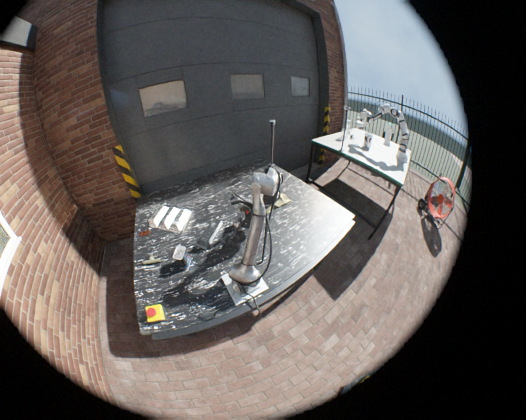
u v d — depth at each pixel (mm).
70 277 685
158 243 772
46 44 405
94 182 1244
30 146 610
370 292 571
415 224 746
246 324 763
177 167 1780
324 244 596
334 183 2083
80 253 994
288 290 952
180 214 919
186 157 1771
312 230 694
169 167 1742
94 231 1427
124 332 633
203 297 490
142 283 545
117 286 1065
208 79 1471
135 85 1225
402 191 1343
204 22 1139
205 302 469
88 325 495
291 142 2320
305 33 1525
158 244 765
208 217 926
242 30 1303
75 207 1198
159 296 492
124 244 1596
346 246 1119
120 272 1227
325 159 2612
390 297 370
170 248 738
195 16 1072
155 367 387
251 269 448
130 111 1317
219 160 1956
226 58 1422
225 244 732
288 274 521
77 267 848
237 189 1147
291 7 1243
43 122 758
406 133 754
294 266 547
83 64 759
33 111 612
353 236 1181
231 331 726
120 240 1646
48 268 488
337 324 502
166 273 602
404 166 811
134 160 1543
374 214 1291
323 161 2586
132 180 1403
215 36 1259
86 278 889
